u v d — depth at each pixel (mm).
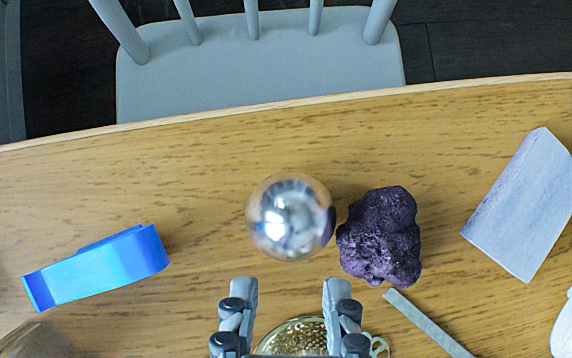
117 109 655
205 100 652
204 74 650
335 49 648
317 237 305
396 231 330
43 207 372
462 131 368
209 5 1095
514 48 1096
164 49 649
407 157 369
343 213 371
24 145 371
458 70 1099
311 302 374
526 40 1094
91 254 309
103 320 375
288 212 298
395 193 334
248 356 151
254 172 370
